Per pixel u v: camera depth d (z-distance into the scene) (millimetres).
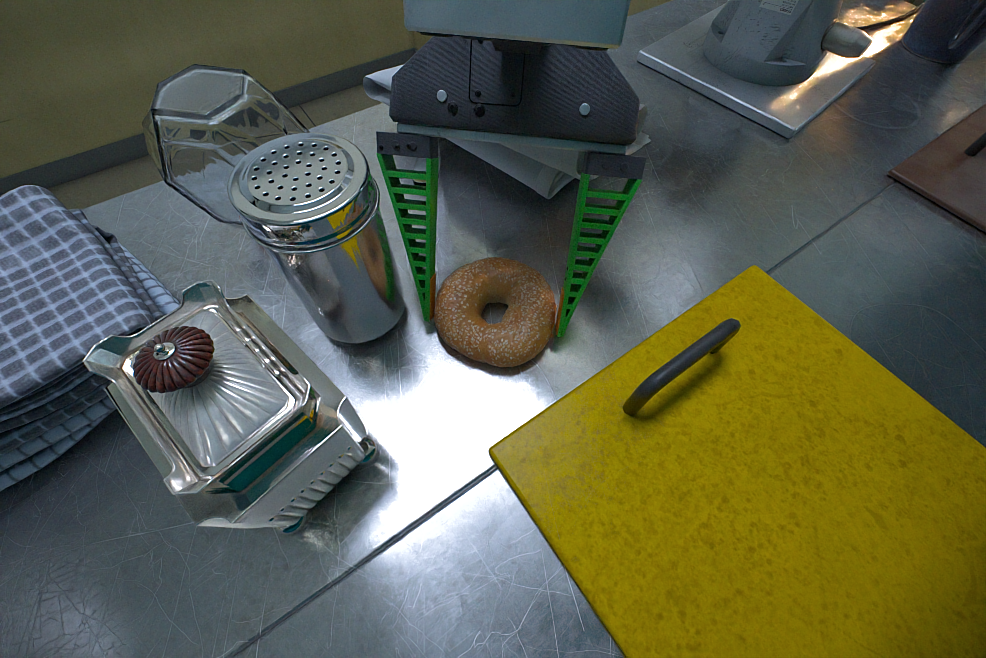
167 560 230
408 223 266
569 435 263
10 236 257
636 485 249
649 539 234
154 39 1437
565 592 227
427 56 222
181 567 228
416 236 269
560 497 244
